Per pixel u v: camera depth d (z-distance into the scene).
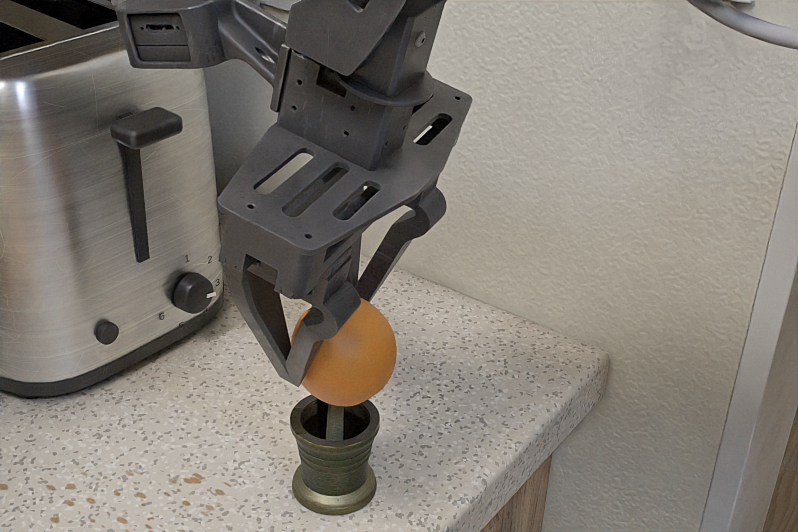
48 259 0.584
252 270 0.442
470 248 0.736
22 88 0.546
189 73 0.616
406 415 0.633
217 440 0.608
